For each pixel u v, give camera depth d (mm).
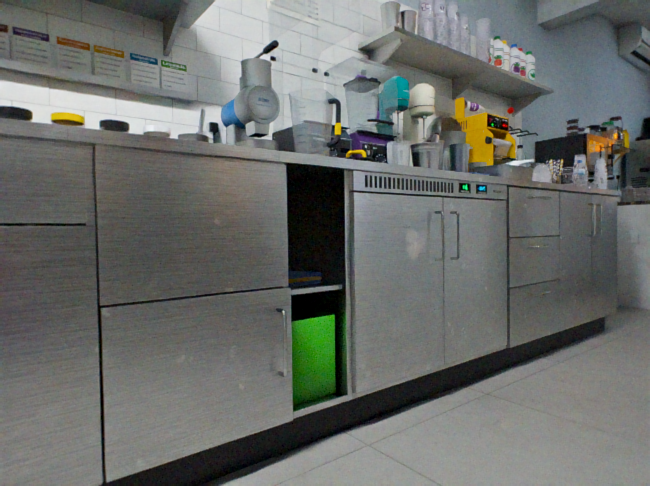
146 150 1006
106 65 1515
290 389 1257
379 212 1471
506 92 3005
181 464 1132
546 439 1386
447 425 1495
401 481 1167
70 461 918
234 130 1649
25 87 1383
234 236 1144
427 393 1740
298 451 1334
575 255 2405
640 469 1207
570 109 3768
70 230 914
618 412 1579
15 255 856
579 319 2445
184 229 1062
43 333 886
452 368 1840
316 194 1523
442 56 2362
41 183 881
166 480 1108
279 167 1227
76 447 924
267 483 1167
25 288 867
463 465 1241
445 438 1402
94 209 959
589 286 2523
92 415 943
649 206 3479
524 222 2062
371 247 1449
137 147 976
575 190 2347
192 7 1539
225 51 1799
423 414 1587
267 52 1502
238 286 1152
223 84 1795
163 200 1031
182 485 1134
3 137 843
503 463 1248
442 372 1798
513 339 2011
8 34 1355
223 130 1797
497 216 1918
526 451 1313
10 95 1360
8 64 1332
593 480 1158
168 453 1044
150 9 1548
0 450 845
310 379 1372
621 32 4386
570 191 2356
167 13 1578
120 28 1552
